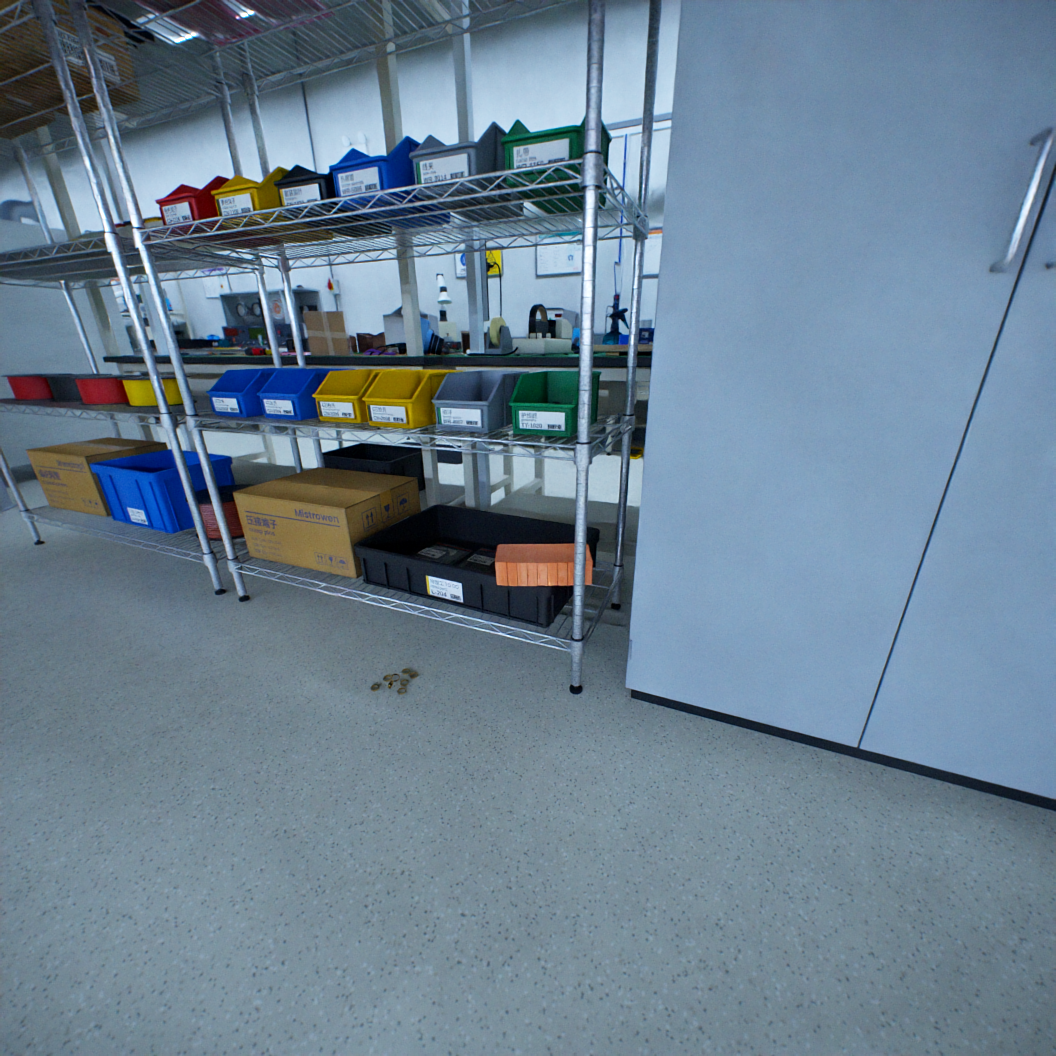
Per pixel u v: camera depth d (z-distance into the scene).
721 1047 0.547
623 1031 0.561
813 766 0.911
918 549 0.722
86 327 3.045
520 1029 0.563
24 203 5.982
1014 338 0.598
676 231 0.698
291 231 1.129
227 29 1.120
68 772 0.911
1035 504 0.649
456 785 0.878
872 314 0.644
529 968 0.618
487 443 1.861
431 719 1.034
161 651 1.275
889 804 0.835
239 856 0.758
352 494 1.380
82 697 1.108
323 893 0.705
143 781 0.891
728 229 0.673
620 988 0.598
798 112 0.602
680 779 0.886
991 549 0.686
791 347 0.694
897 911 0.677
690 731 0.996
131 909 0.687
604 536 1.521
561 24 3.292
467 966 0.621
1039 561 0.669
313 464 3.317
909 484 0.697
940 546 0.710
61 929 0.664
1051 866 0.734
